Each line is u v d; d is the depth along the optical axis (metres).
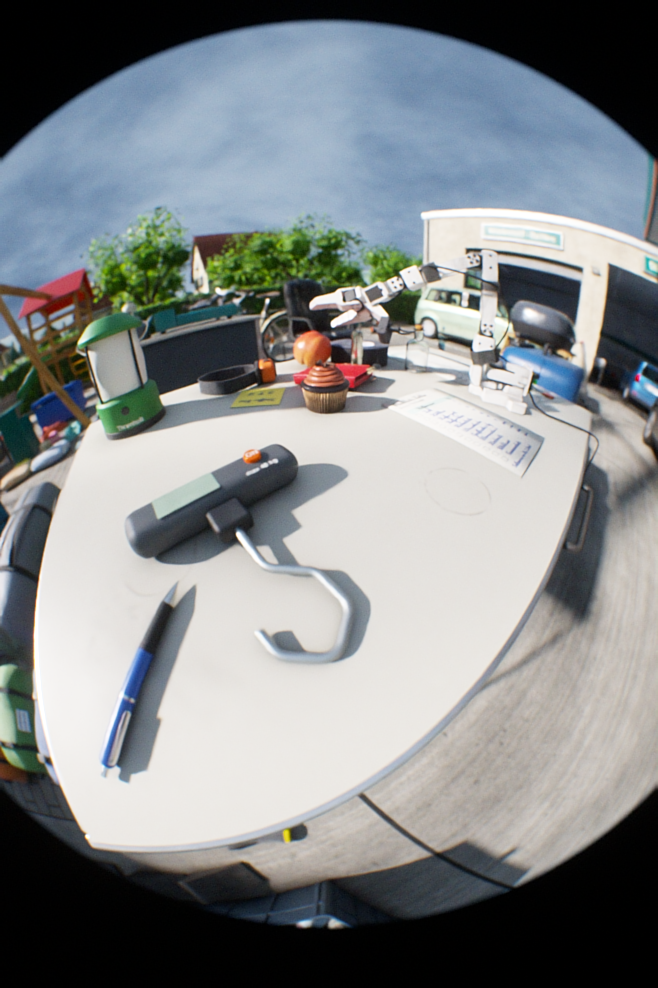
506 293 9.662
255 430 0.303
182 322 0.780
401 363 0.569
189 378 0.865
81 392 2.556
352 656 0.112
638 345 4.767
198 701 0.087
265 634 0.115
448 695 0.089
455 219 5.134
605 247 2.040
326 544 0.172
